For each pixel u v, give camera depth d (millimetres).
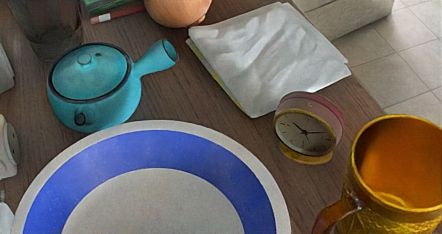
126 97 463
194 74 534
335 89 515
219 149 388
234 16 593
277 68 518
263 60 526
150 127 399
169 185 403
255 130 484
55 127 492
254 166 374
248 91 489
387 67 1731
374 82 1686
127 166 401
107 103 451
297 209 428
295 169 455
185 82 526
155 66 463
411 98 1637
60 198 374
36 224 353
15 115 504
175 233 398
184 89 520
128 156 400
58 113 461
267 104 482
